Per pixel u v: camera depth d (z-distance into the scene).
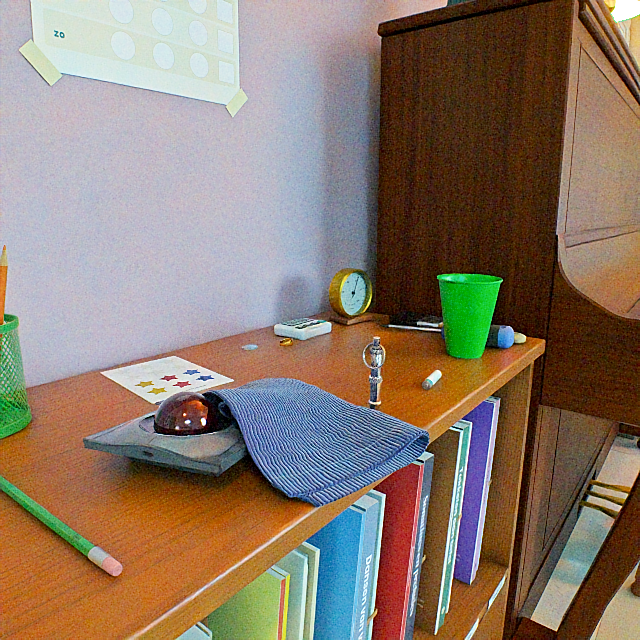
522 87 0.790
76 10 0.543
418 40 0.885
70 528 0.290
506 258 0.853
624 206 1.400
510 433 0.786
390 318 0.844
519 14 0.773
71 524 0.305
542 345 0.740
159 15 0.623
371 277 1.102
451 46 0.850
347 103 0.952
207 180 0.721
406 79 0.913
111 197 0.611
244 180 0.776
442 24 0.853
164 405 0.373
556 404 0.840
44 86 0.531
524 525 0.913
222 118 0.726
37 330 0.562
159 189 0.662
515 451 0.785
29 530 0.298
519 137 0.806
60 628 0.227
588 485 1.620
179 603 0.246
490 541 0.838
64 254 0.575
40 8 0.514
